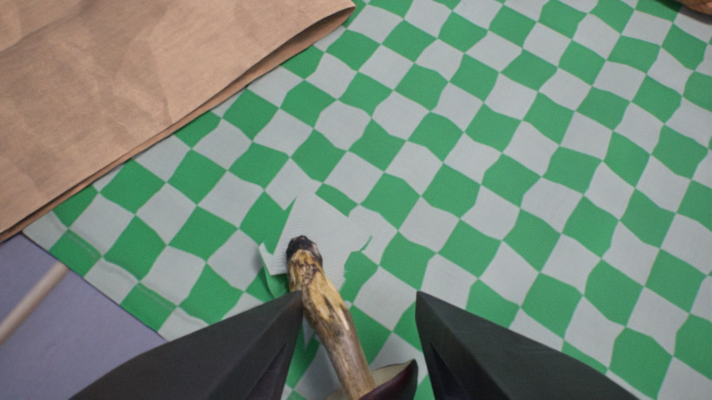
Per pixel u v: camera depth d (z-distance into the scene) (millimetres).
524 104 191
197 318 158
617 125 185
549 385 78
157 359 86
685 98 193
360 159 181
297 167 179
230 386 84
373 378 146
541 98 192
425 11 207
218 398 79
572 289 164
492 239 170
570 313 161
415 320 143
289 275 155
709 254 170
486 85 194
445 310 120
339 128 185
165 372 81
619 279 166
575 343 158
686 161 183
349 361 132
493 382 80
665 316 162
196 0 194
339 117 187
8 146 172
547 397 74
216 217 171
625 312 162
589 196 174
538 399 73
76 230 168
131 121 179
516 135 186
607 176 178
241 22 191
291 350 131
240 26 191
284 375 125
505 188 178
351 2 199
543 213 172
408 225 171
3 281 162
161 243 167
